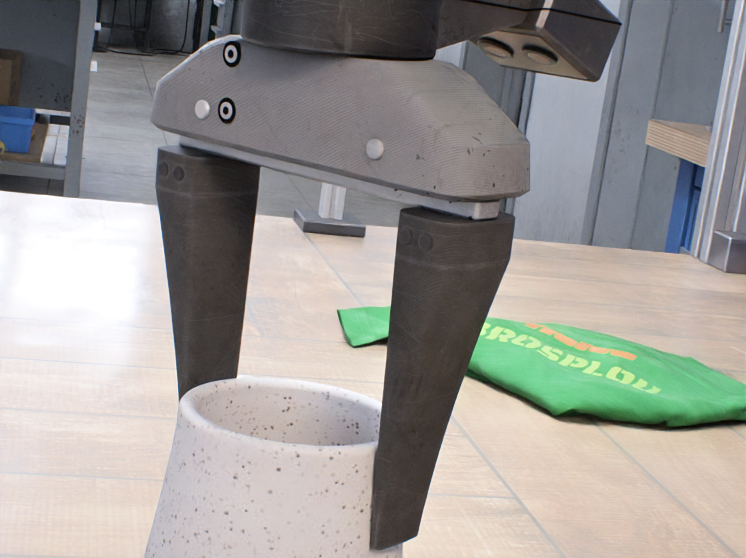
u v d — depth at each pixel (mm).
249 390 467
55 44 5653
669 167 2885
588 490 776
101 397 822
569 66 482
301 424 474
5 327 935
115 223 1310
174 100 449
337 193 1405
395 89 389
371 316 1034
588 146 4492
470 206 392
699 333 1183
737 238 1466
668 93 2924
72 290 1052
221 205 461
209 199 457
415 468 421
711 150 1516
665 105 2933
